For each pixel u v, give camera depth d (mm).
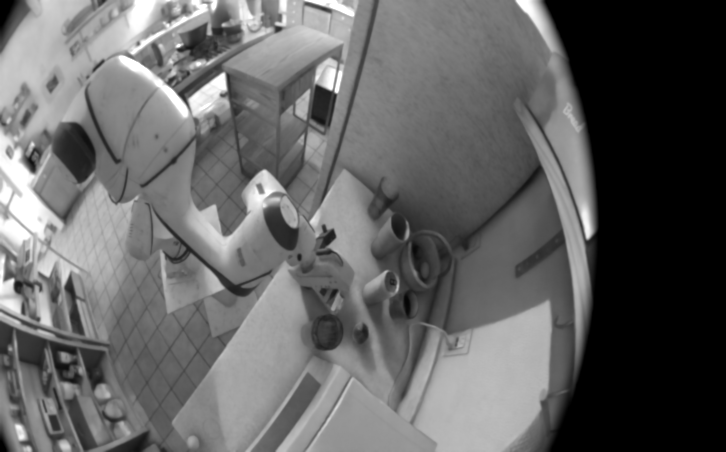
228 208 1773
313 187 1877
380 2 315
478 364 237
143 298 1431
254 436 443
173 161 195
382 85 496
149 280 1495
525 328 115
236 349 542
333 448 233
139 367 1203
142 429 915
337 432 244
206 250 310
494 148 270
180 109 196
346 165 849
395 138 579
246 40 1377
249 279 333
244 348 545
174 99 191
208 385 495
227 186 1862
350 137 736
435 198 566
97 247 1574
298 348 549
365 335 520
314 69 1125
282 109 1067
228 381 505
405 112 490
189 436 422
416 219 698
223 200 1804
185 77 1144
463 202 462
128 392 1095
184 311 1424
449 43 241
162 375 1211
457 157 410
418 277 579
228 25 1293
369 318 579
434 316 534
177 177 218
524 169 183
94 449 380
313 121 2249
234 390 496
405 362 511
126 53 188
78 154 147
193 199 1805
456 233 546
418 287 556
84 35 955
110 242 1606
